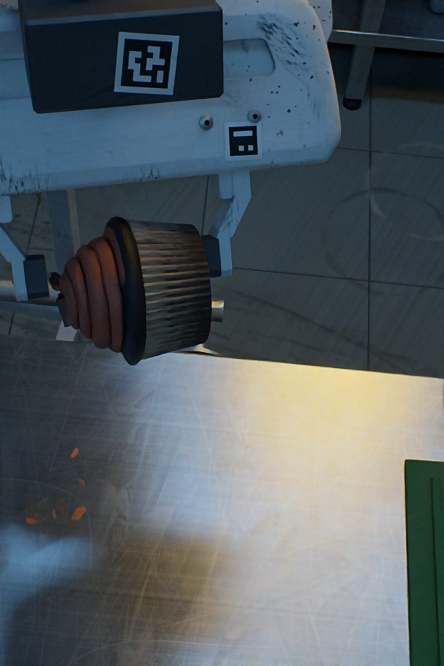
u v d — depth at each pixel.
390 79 2.138
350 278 1.877
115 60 0.354
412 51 2.183
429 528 0.696
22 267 0.455
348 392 0.752
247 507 0.703
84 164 0.442
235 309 1.831
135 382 0.748
